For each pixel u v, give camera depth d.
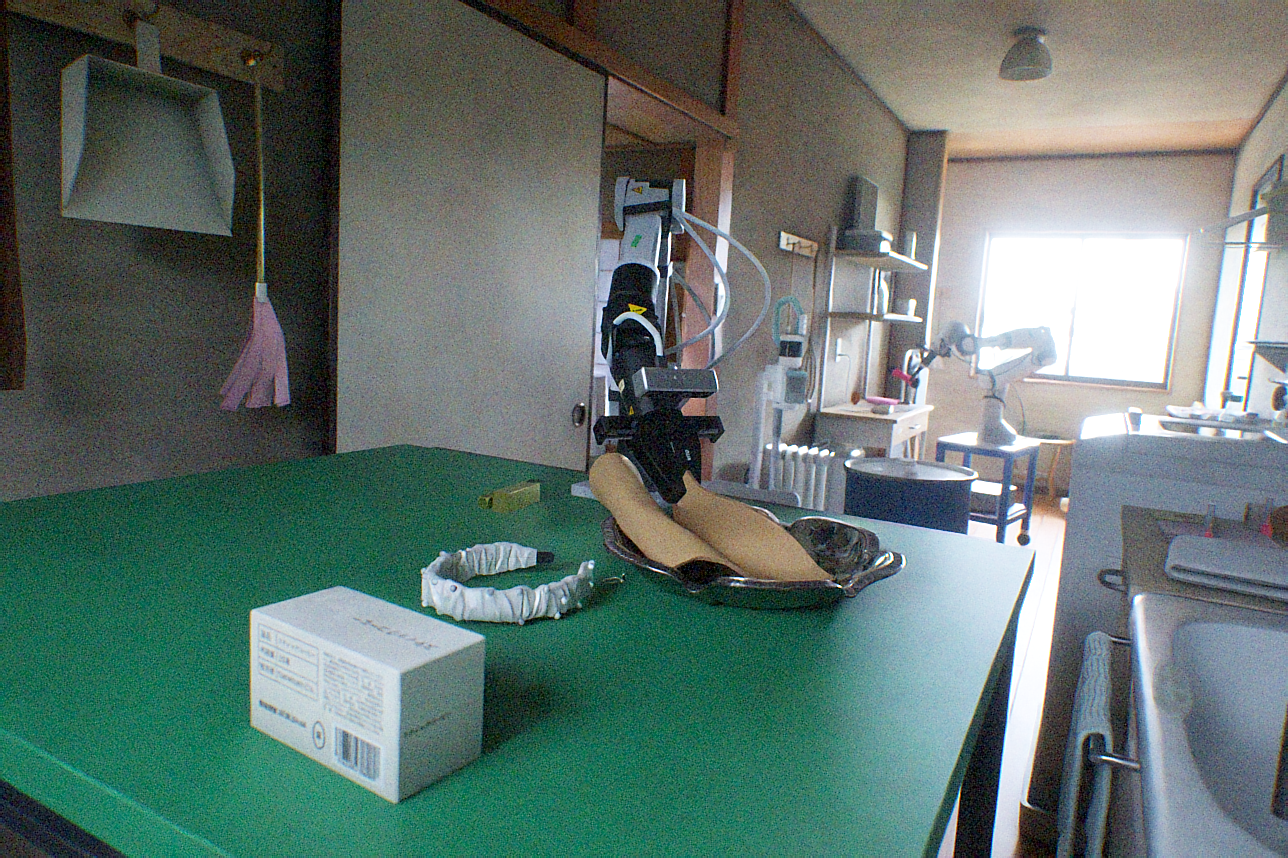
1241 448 1.699
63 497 1.045
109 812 0.450
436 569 0.760
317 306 1.547
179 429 1.340
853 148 4.409
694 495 0.863
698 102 2.654
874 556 0.873
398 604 0.746
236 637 0.655
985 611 0.821
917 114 4.996
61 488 1.196
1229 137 5.106
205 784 0.459
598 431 0.883
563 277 2.138
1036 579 3.978
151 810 0.433
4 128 1.031
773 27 3.286
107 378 1.235
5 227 1.044
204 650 0.628
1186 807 0.618
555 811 0.453
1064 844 0.865
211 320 1.367
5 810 0.528
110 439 1.248
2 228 1.041
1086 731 0.835
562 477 1.351
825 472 3.517
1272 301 3.576
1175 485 1.760
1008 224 6.086
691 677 0.631
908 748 0.544
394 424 1.681
